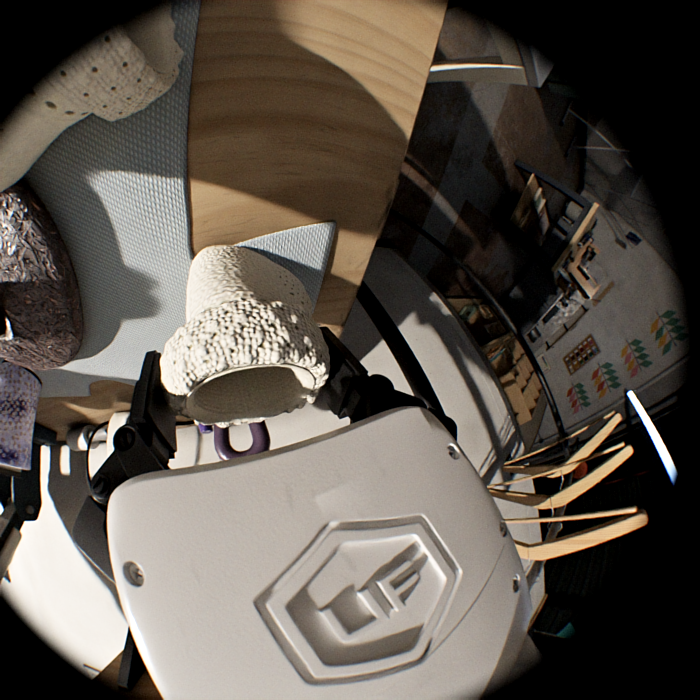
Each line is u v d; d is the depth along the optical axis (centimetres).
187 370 5.4
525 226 68.8
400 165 8.4
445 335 63.9
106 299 9.3
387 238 102.6
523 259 153.2
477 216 89.2
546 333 176.3
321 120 5.3
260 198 9.3
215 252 9.8
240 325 5.7
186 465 32.3
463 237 109.1
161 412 6.4
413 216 89.8
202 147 5.1
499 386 55.1
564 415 131.8
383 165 8.4
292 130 5.7
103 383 16.0
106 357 13.3
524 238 65.8
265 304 6.5
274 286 10.7
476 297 163.9
